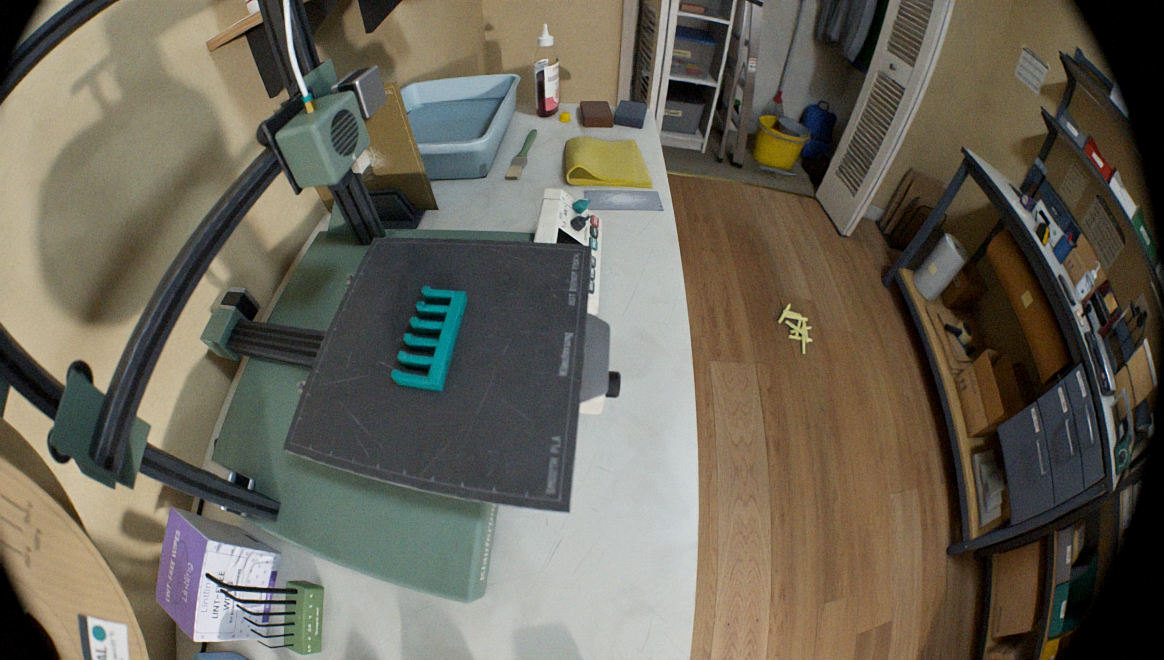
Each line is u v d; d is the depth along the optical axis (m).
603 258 0.521
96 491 0.148
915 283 1.272
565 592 0.291
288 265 0.547
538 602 0.285
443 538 0.261
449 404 0.264
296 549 0.296
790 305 1.376
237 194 0.189
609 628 0.268
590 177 0.620
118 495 0.182
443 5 0.908
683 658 0.244
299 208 0.554
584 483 0.352
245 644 0.211
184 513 0.209
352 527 0.260
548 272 0.333
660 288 0.489
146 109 0.196
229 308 0.358
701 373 1.247
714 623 0.782
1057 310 0.387
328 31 0.488
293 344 0.340
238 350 0.345
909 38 0.798
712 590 0.842
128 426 0.105
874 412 1.109
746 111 1.692
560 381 0.274
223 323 0.343
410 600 0.280
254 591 0.191
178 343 0.319
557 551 0.314
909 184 1.438
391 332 0.300
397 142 0.465
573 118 0.773
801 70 1.780
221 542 0.208
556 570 0.303
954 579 0.627
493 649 0.256
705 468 1.059
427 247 0.356
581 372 0.278
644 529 0.323
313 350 0.338
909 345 1.268
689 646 0.251
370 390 0.270
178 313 0.150
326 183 0.244
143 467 0.122
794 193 1.866
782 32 1.609
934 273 1.138
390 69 0.743
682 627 0.263
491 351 0.289
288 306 0.397
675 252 0.527
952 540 0.731
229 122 0.347
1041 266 0.461
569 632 0.267
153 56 0.171
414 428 0.253
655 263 0.515
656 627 0.266
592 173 0.604
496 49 1.404
